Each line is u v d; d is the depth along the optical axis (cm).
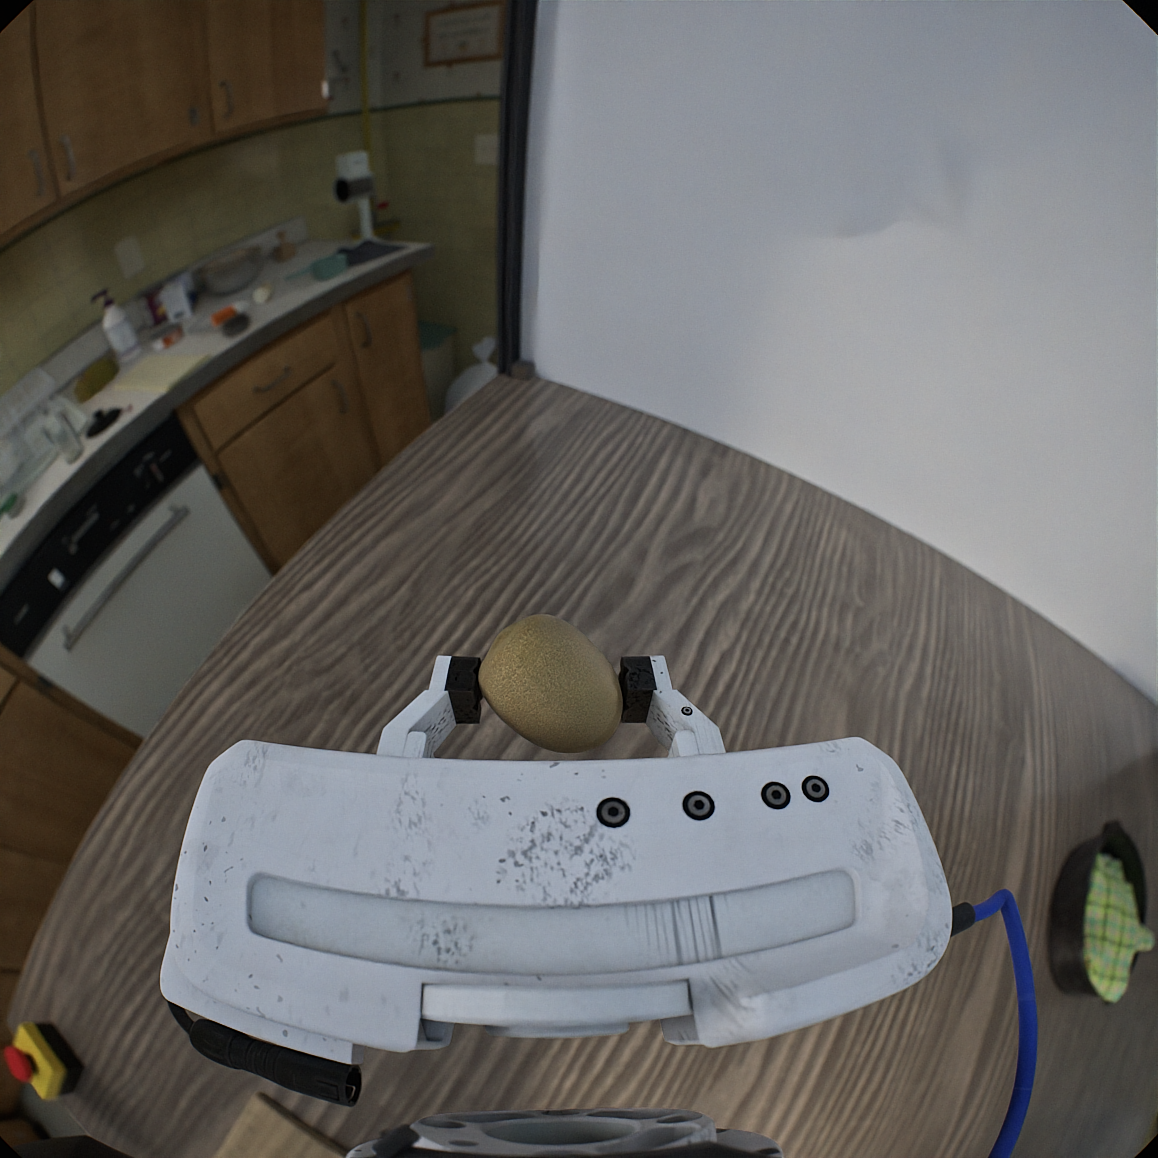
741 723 44.5
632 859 9.3
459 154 120.5
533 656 13.5
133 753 81.4
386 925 7.9
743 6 21.9
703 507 61.3
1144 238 15.1
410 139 119.0
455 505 57.7
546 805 10.4
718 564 55.9
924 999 26.7
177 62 30.6
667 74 32.3
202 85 41.0
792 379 56.9
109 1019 16.7
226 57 39.0
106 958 20.9
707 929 8.2
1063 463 40.8
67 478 50.2
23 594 45.9
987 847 36.0
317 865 8.5
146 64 25.0
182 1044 18.7
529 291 64.5
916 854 8.3
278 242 112.4
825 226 39.6
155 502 71.7
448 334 174.3
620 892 8.7
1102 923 22.1
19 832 45.0
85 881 24.7
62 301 57.3
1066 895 28.3
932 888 7.5
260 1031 5.8
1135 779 38.7
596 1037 26.9
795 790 10.6
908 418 51.6
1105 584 45.6
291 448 105.3
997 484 49.5
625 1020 5.8
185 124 44.8
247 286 96.1
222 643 43.5
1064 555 48.5
